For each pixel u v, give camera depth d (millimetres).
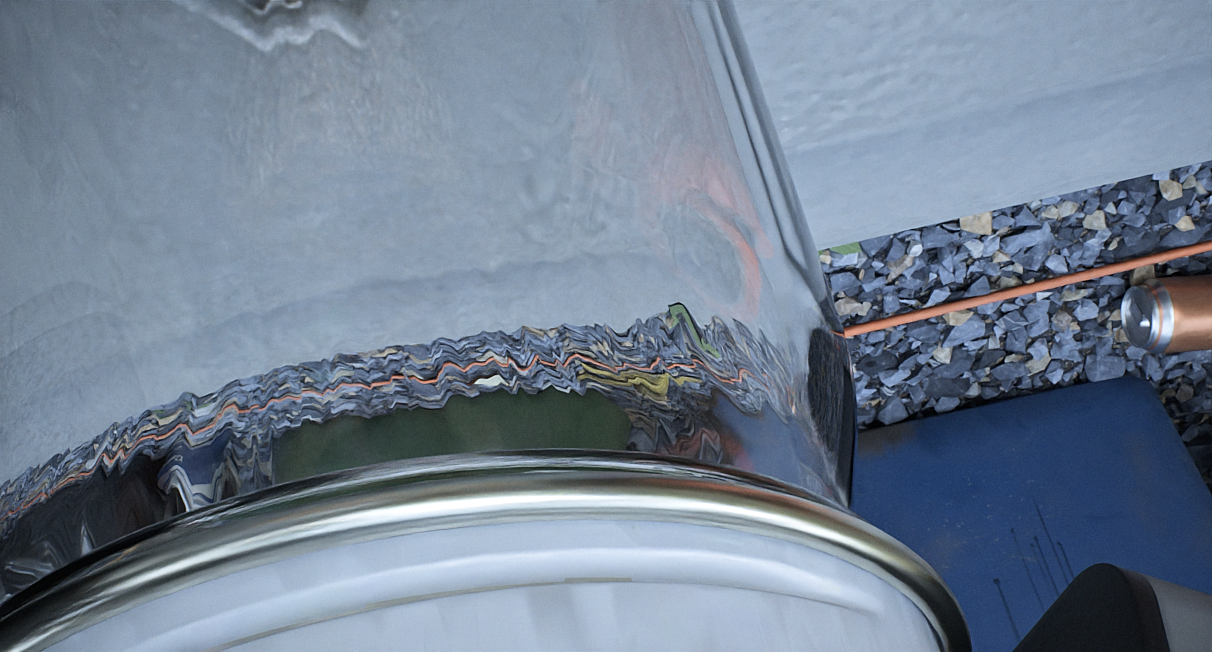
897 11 198
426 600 77
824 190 220
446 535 79
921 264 1514
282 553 78
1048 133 220
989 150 220
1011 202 232
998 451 1669
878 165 219
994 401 1720
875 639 87
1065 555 1595
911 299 1562
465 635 76
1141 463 1646
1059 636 105
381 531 78
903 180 222
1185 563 1578
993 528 1619
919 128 216
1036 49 208
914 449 1679
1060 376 1701
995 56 207
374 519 78
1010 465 1658
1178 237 1558
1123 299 1600
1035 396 1703
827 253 1487
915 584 92
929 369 1650
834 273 1508
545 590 78
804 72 203
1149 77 217
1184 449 1671
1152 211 1522
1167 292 1558
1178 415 1799
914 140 217
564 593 79
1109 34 208
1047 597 1571
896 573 91
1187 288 1564
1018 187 227
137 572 78
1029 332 1628
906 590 93
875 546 89
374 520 78
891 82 207
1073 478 1643
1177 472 1639
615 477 81
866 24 199
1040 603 1568
